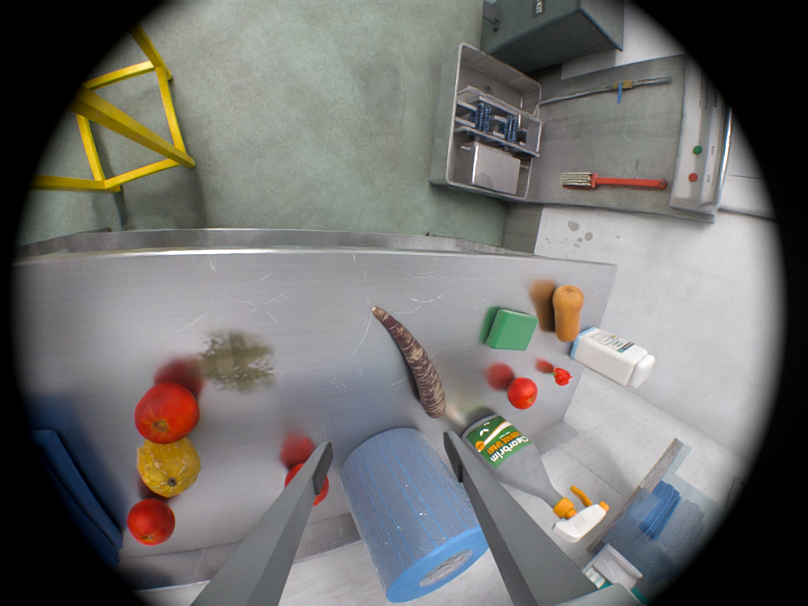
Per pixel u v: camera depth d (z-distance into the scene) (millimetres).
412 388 417
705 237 683
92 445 229
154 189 771
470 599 337
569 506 354
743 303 594
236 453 320
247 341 282
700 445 640
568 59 931
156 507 262
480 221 1427
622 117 824
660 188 742
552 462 624
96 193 680
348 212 1112
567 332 505
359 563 386
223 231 730
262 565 55
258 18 702
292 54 802
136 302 219
